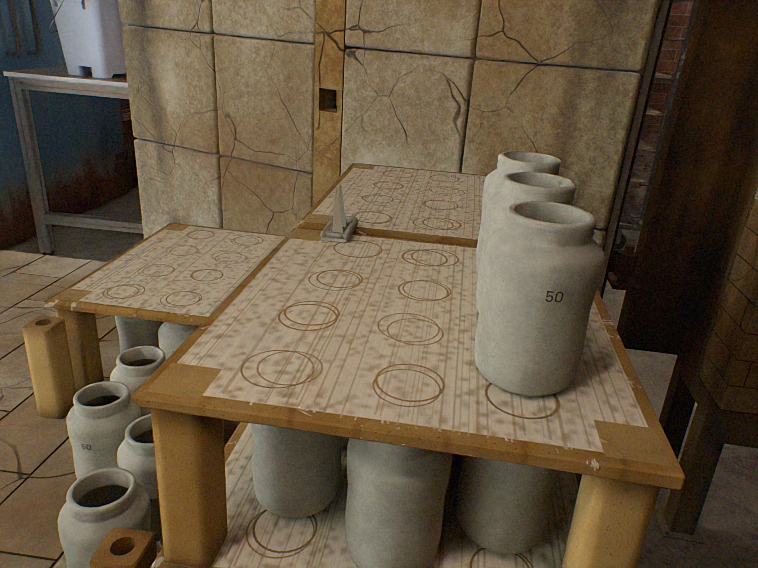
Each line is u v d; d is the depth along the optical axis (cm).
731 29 133.6
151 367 81.3
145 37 178.5
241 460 60.9
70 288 94.8
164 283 98.7
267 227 179.9
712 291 150.9
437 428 41.1
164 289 96.6
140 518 60.5
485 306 44.9
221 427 47.4
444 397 44.5
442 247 74.8
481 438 40.4
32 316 119.7
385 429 40.6
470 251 74.1
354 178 104.7
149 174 196.3
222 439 48.0
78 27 268.9
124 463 67.1
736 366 136.4
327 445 51.7
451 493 58.5
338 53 150.9
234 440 63.7
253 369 46.4
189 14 168.4
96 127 371.6
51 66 327.6
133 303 91.4
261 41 160.5
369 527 46.6
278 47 158.3
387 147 152.6
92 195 374.7
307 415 41.5
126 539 53.1
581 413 43.8
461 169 147.0
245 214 182.3
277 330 52.4
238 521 53.7
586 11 122.1
